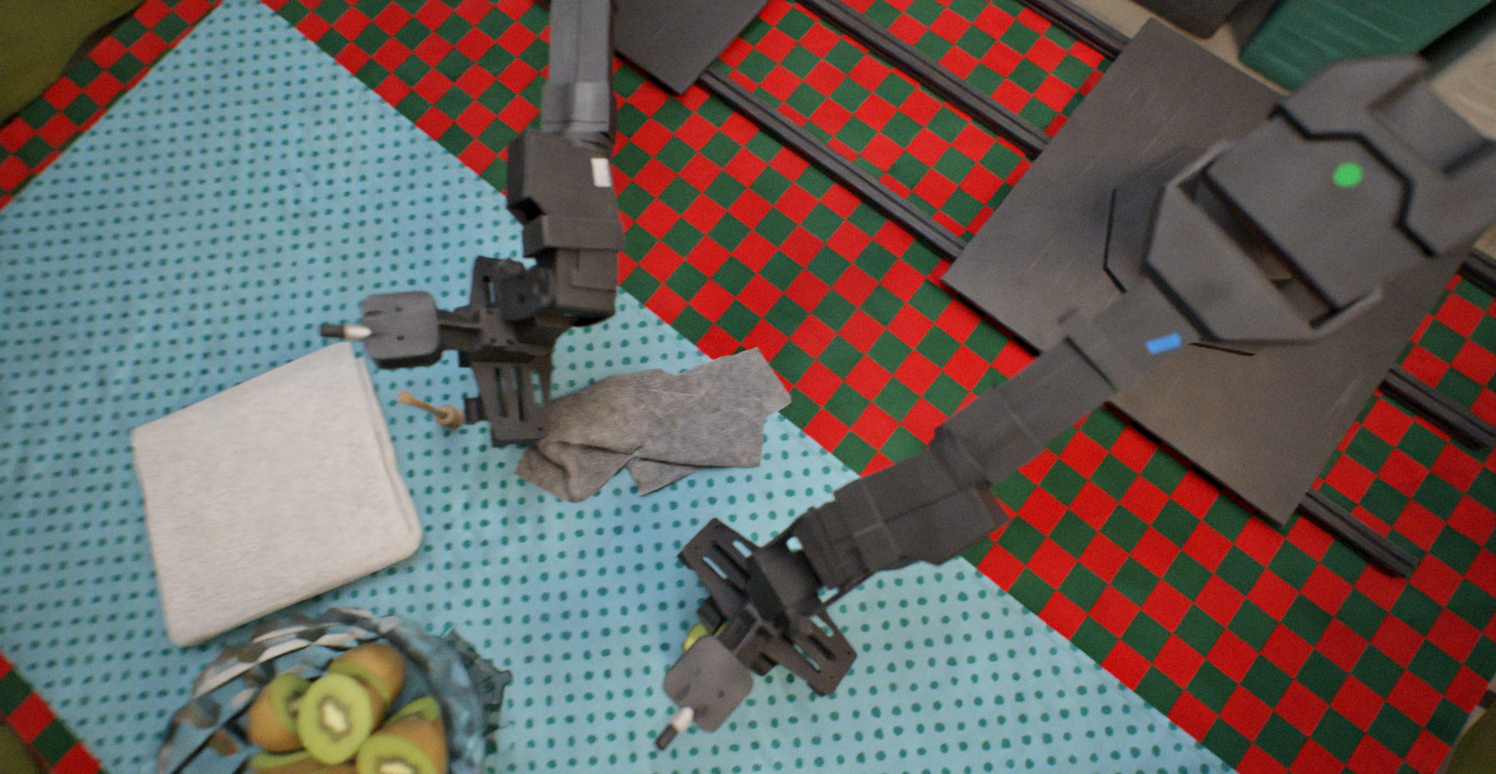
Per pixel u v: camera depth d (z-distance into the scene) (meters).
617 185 0.774
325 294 0.761
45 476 0.732
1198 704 0.639
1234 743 0.631
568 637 0.675
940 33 0.798
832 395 0.715
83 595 0.703
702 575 0.530
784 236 0.753
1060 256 0.708
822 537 0.447
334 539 0.659
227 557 0.659
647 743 0.652
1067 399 0.390
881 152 0.769
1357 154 0.321
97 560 0.710
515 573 0.690
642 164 0.778
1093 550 0.672
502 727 0.655
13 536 0.719
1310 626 0.649
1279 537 0.667
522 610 0.682
